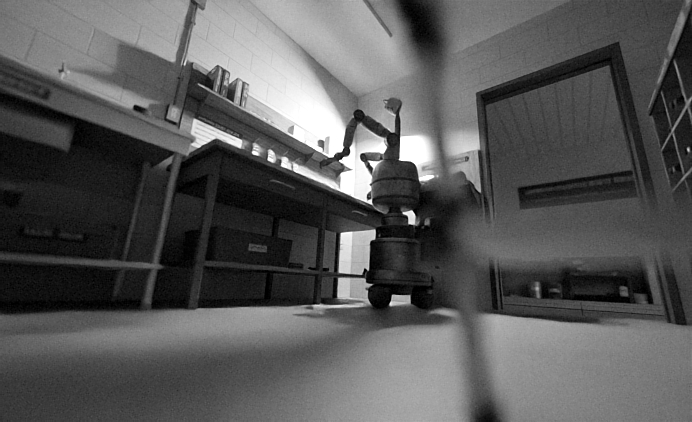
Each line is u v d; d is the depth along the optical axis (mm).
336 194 2285
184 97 2104
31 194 1441
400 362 585
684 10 1287
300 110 3059
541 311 2408
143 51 1925
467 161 2785
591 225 188
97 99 1177
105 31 1770
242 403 358
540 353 735
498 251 227
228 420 313
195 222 2057
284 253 1936
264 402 364
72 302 1435
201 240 1439
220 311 1339
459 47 3097
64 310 1130
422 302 1997
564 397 430
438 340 852
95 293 1586
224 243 1610
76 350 564
